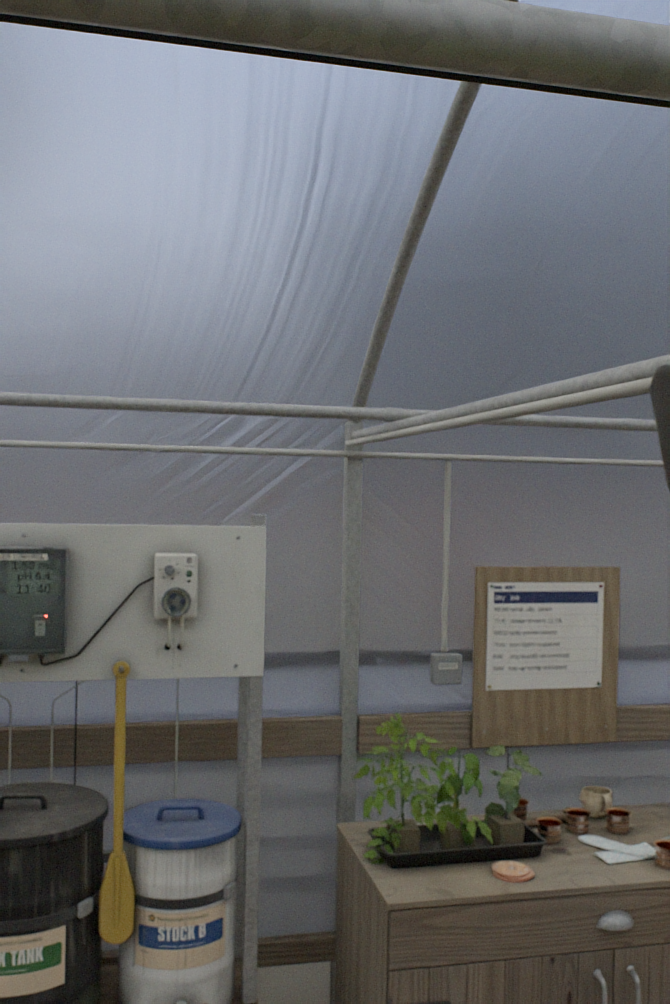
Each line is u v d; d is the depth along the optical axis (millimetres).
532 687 2967
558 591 2982
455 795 2589
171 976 2308
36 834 2183
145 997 2320
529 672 2964
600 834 2725
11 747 2624
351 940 2595
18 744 2628
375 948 2357
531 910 2326
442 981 2275
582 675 3006
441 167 2124
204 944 2335
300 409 2396
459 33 409
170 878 2306
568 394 1472
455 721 2925
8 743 2622
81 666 2318
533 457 2970
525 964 2325
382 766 2460
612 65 429
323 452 2810
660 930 2410
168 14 386
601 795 2841
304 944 2826
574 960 2355
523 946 2323
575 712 3005
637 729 3071
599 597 3015
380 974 2309
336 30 400
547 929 2337
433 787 2545
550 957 2340
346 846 2670
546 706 2981
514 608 2949
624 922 2360
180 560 2310
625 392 1256
